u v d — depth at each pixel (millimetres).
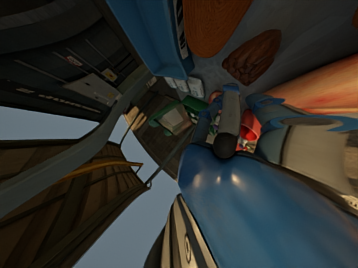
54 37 1296
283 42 122
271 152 51
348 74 99
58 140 1771
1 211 510
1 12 2118
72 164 523
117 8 196
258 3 116
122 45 1579
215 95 274
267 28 120
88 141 500
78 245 1175
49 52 1331
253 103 81
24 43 1255
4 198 482
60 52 1353
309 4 109
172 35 126
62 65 1372
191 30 134
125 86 910
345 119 52
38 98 1424
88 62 1442
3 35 1217
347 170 1010
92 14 1374
